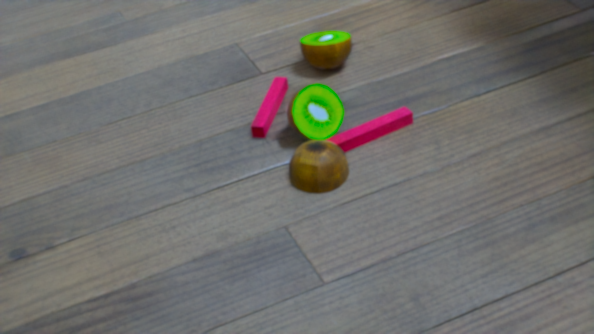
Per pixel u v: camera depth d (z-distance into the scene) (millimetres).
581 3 1068
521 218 786
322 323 716
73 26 1167
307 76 1008
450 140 886
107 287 775
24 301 773
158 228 830
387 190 836
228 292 754
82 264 802
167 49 1092
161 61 1071
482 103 929
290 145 908
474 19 1066
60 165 926
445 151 873
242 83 1012
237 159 900
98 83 1047
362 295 735
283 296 744
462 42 1028
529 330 687
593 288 713
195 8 1168
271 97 953
